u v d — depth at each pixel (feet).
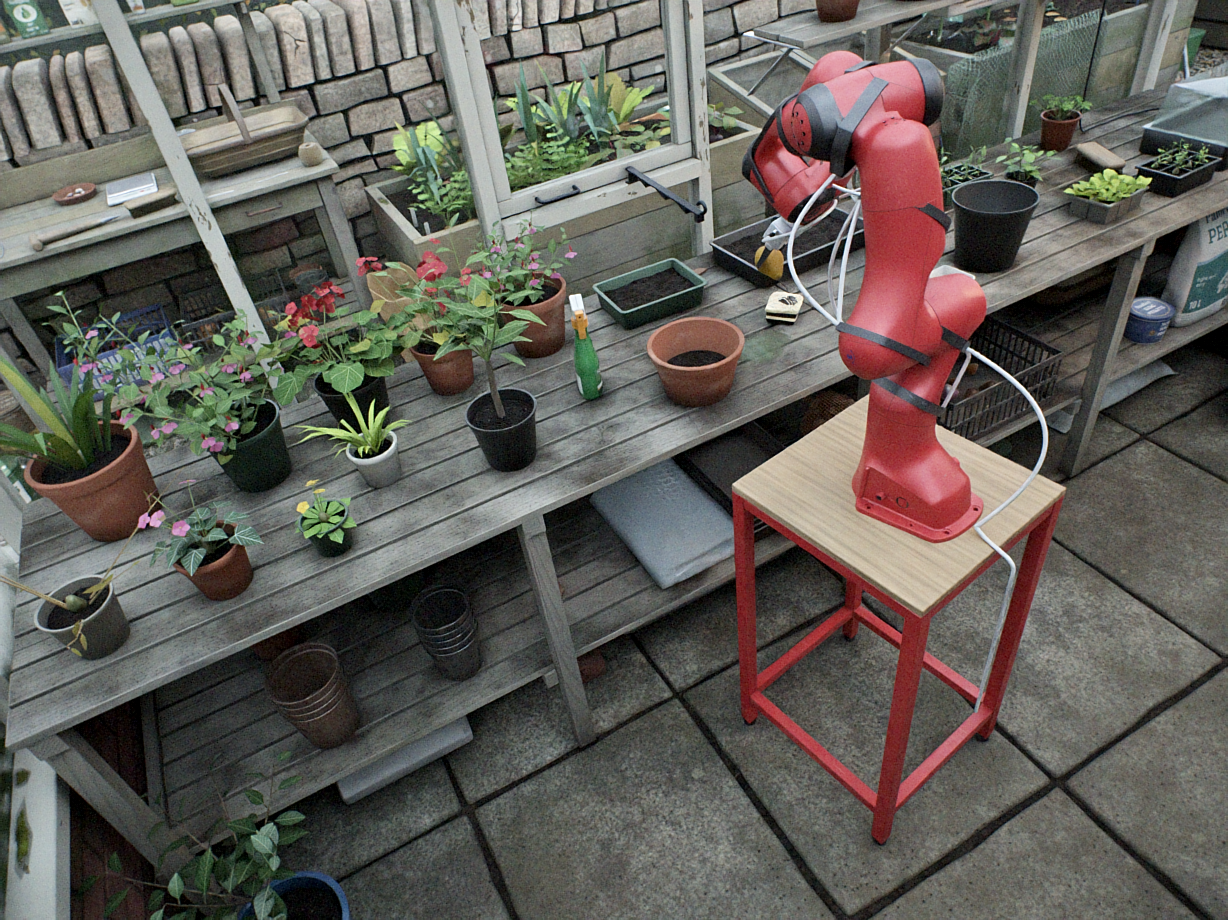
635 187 6.745
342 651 6.477
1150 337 8.184
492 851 6.125
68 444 4.871
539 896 5.827
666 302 6.460
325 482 5.483
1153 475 8.230
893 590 4.298
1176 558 7.415
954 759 6.231
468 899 5.867
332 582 4.743
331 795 6.621
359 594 4.703
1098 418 8.975
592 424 5.606
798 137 3.969
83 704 4.280
